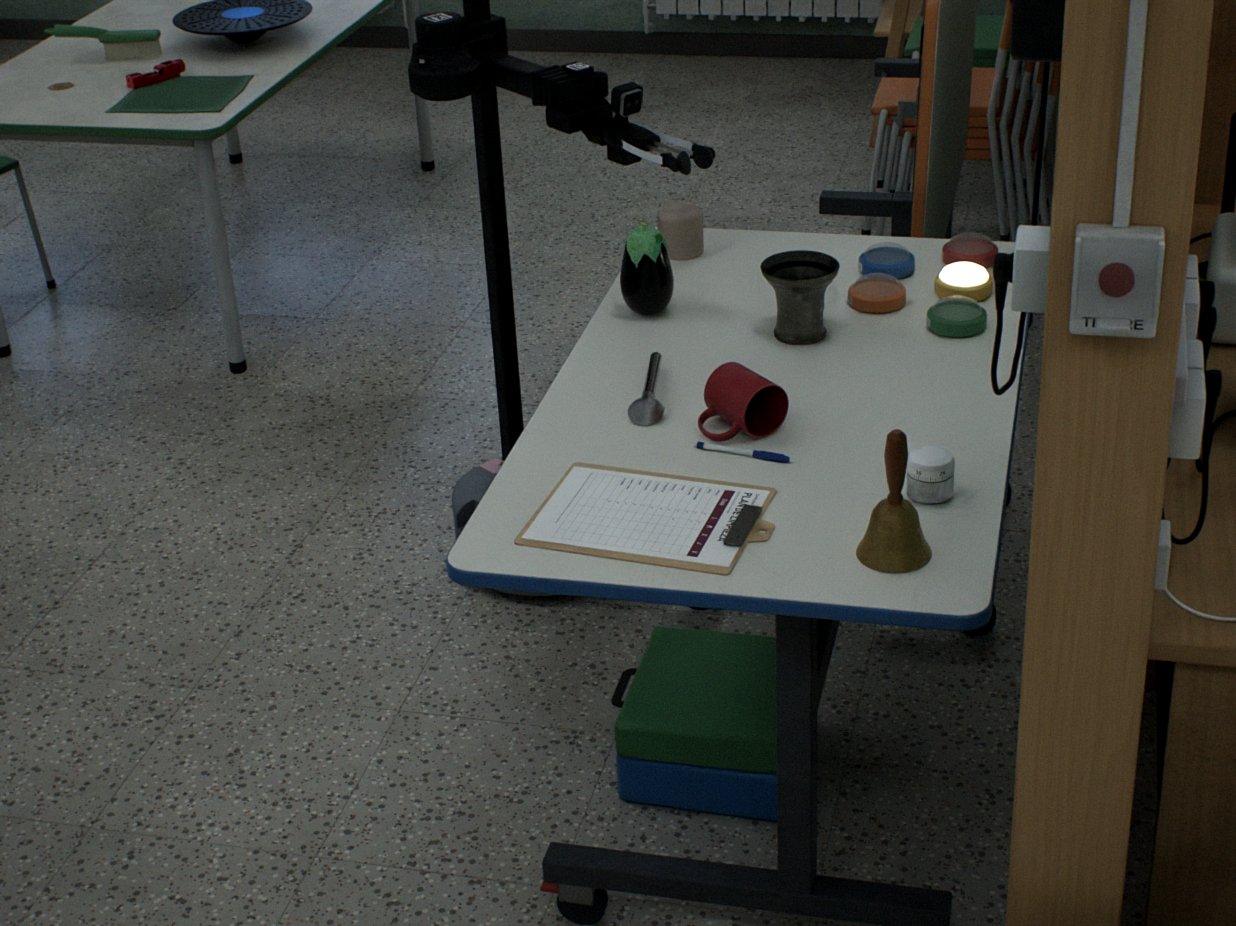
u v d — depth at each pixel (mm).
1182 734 2222
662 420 2754
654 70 6681
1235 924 2333
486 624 3597
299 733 3319
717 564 2388
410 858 3010
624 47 6870
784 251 3297
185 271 5238
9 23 7433
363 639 3572
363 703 3389
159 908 2935
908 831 3009
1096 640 2084
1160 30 1759
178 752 3288
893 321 3018
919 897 2691
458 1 6953
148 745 3310
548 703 3362
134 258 5342
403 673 3466
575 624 3582
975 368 2854
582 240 5297
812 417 2739
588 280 5043
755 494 2541
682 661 3158
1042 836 2227
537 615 3616
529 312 4876
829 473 2590
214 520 4000
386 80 6732
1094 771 2166
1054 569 2055
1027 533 3793
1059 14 2185
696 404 2794
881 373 2855
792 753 2592
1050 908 2274
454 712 3352
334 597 3708
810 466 2610
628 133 3213
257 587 3755
